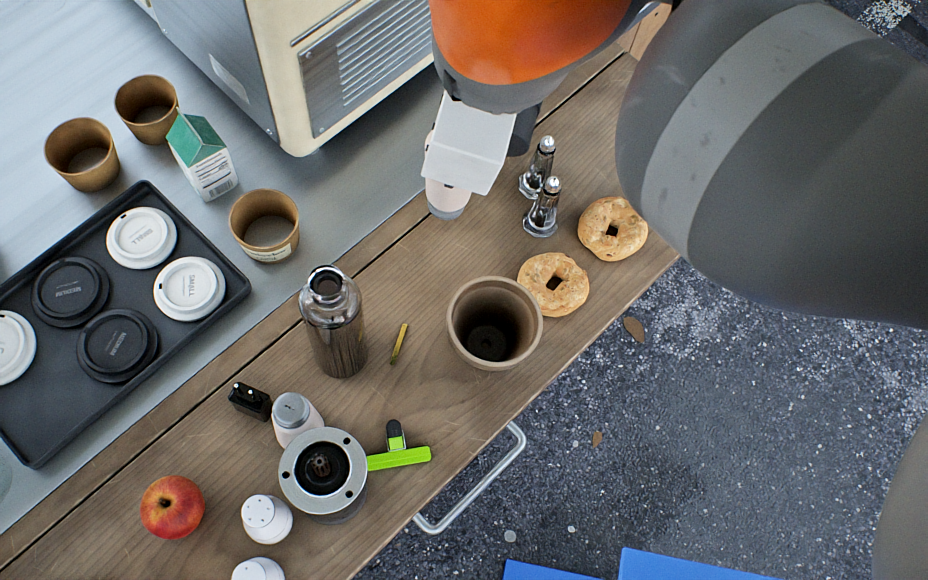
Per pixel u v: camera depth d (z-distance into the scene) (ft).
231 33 2.999
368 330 3.481
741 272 1.223
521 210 3.754
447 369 3.446
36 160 3.660
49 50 3.884
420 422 3.353
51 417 3.229
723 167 1.171
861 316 1.266
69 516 3.108
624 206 3.697
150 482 3.180
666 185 1.260
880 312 1.240
